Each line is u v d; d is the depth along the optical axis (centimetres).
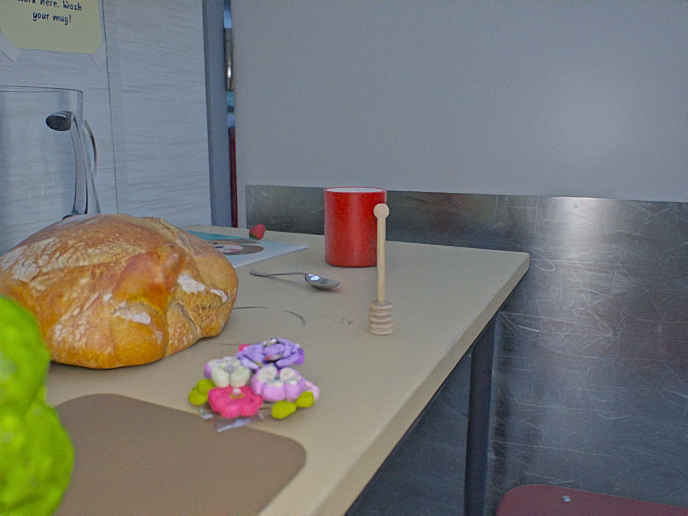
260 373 35.3
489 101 97.6
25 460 20.0
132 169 95.3
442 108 100.6
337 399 38.1
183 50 103.5
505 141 97.9
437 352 46.4
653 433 98.1
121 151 92.6
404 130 103.6
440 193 103.3
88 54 85.7
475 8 95.7
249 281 68.1
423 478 115.1
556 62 92.9
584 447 102.6
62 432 22.0
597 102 91.9
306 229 114.0
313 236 97.8
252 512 26.3
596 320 97.9
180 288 45.5
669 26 86.6
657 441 98.1
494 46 95.7
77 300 40.3
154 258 44.4
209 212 114.1
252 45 110.9
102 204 90.5
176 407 36.9
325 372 42.4
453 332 51.1
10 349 19.7
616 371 98.3
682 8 85.6
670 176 90.2
